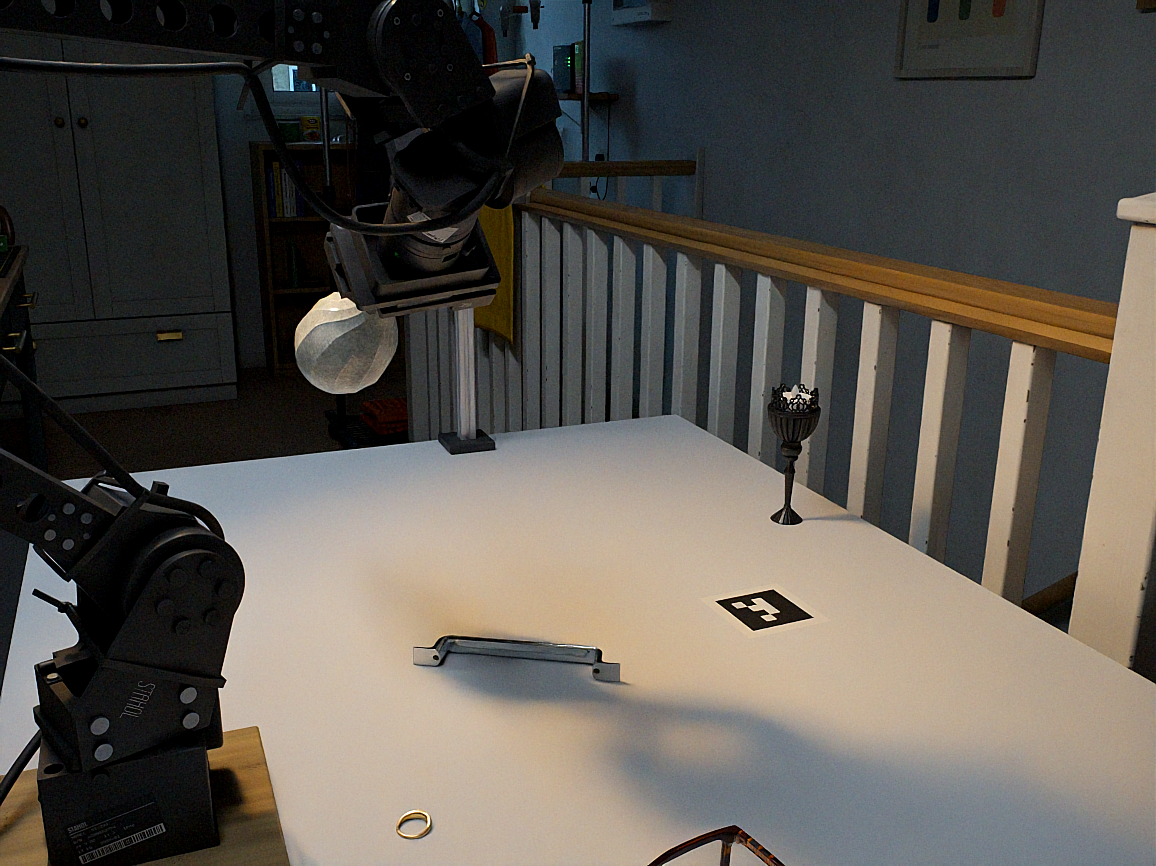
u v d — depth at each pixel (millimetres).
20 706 795
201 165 3945
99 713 576
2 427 3865
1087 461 2163
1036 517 2302
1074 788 711
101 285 3916
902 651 887
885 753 747
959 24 2343
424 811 673
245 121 4486
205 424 3923
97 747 577
